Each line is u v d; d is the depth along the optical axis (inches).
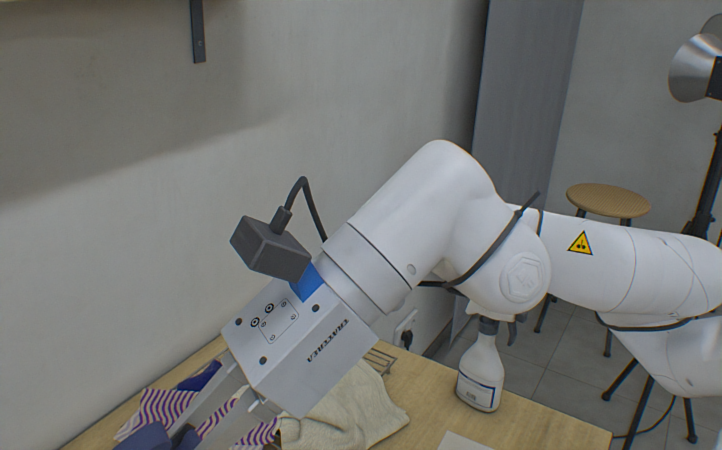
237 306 46.35
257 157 44.02
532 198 17.80
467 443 36.02
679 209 115.56
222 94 39.24
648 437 79.61
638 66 111.29
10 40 26.72
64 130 30.06
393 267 17.41
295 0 43.43
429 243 17.18
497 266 17.82
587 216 125.59
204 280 42.20
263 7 40.64
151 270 37.55
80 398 35.11
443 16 66.66
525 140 96.74
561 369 91.98
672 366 26.01
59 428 34.31
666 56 108.34
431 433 36.65
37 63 28.03
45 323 31.82
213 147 39.72
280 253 15.40
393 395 39.64
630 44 110.81
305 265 15.98
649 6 107.21
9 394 30.98
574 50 112.38
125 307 36.42
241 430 16.96
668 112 111.12
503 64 76.91
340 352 17.16
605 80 115.11
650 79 110.93
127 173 34.11
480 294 18.23
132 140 33.85
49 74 28.67
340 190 55.98
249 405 16.56
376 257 16.87
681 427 81.55
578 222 22.36
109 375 36.63
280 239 15.84
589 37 114.14
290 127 46.69
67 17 28.76
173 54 34.91
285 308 17.22
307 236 52.85
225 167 41.23
